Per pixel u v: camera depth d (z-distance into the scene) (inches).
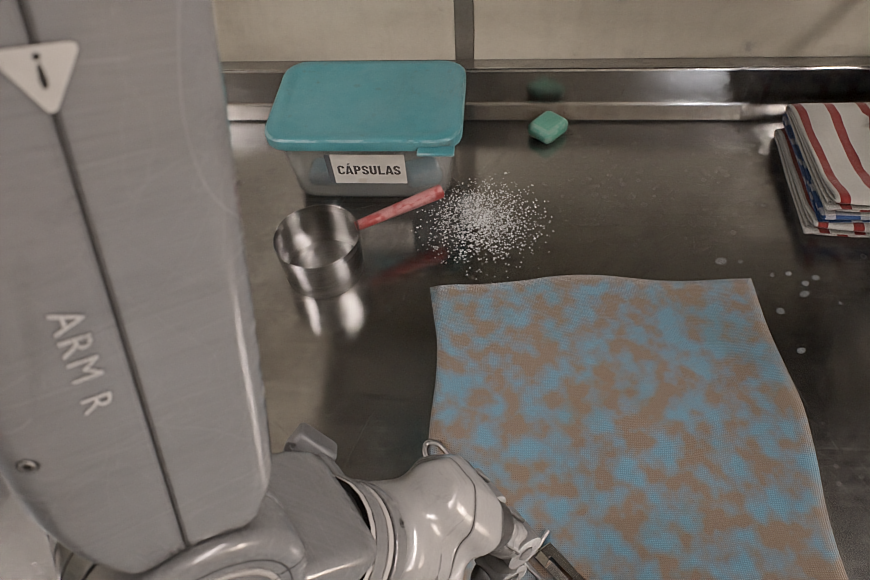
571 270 25.77
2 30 3.73
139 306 5.23
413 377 23.18
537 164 29.61
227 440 6.68
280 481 10.45
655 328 23.87
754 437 21.12
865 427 21.18
